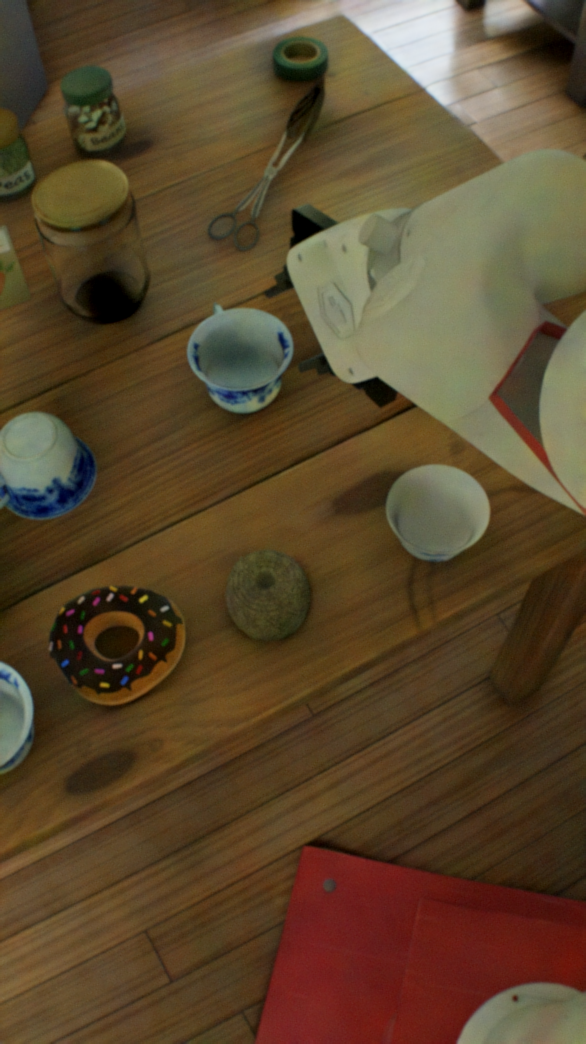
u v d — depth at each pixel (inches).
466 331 17.04
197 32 91.67
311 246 24.61
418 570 31.57
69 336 36.61
